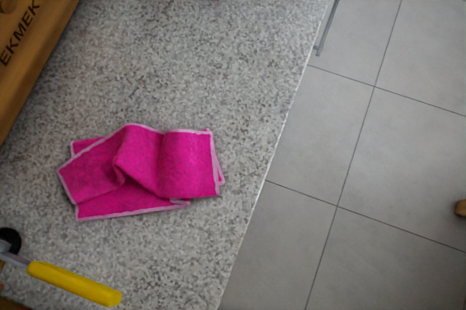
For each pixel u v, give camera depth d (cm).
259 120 58.4
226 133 58.0
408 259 140.2
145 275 53.3
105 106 59.4
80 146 57.0
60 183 56.6
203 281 52.9
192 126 58.4
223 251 53.9
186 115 58.8
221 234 54.4
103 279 53.2
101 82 60.4
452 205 144.6
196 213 55.2
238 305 137.3
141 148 55.0
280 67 60.5
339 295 137.6
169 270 53.4
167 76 60.5
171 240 54.3
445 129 151.8
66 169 56.6
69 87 60.3
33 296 52.8
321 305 136.9
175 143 54.4
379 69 158.5
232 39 61.8
